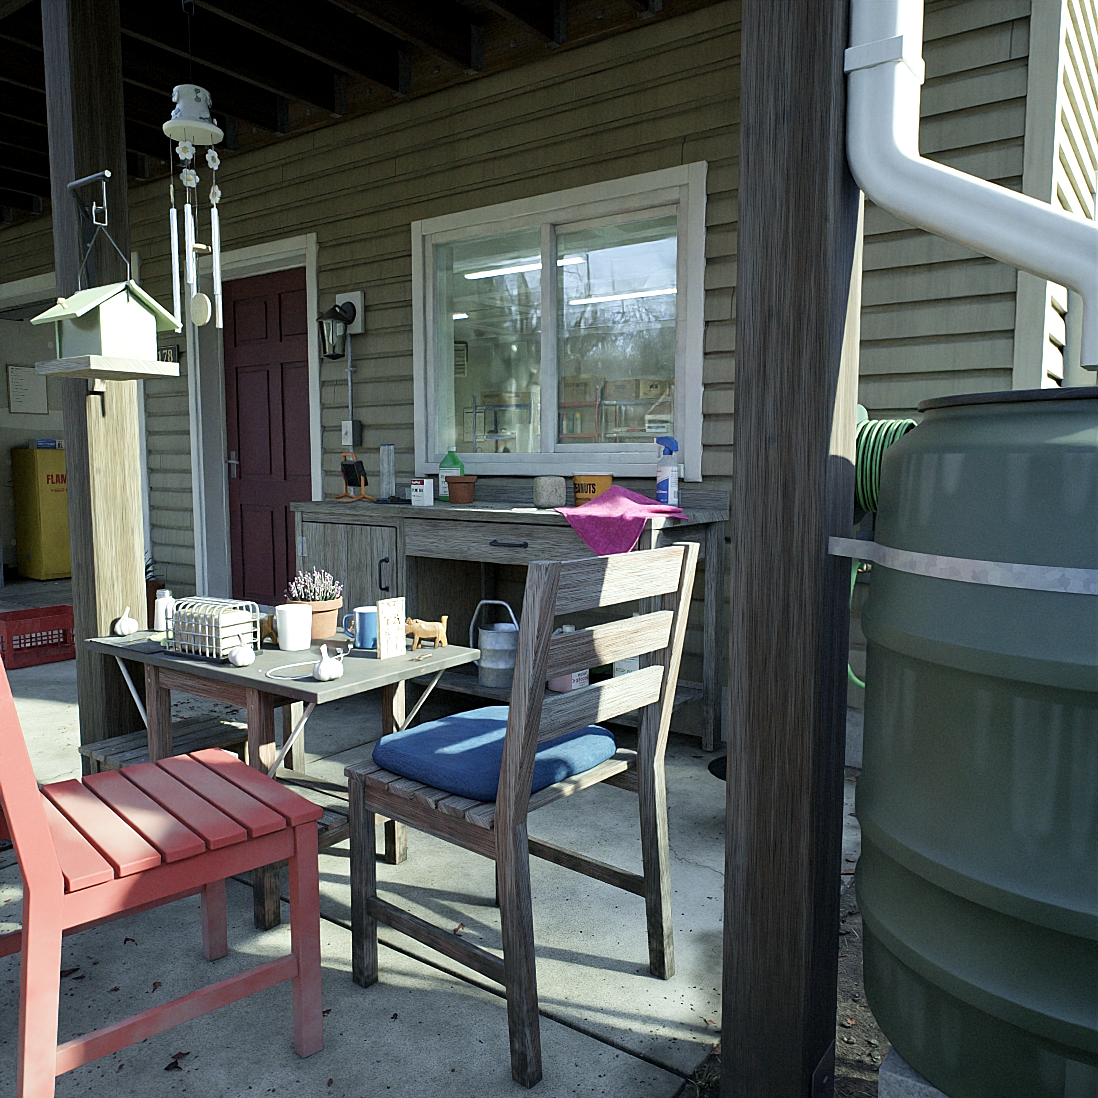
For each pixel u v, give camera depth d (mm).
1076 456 885
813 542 1251
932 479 1015
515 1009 1497
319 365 4421
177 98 2117
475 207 3782
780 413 1264
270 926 1997
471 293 8556
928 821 1026
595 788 2851
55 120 2319
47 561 7583
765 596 1299
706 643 3185
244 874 2261
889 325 2860
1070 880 907
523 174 3652
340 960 1874
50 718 3616
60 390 8028
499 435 11104
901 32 1157
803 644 1272
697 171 3186
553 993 1758
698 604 3335
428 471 4031
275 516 4967
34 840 1252
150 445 5344
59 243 2356
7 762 1222
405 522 3352
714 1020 1674
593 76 3409
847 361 1283
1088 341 1063
